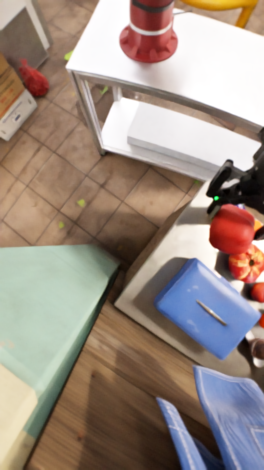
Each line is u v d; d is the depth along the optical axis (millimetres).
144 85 637
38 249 489
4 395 130
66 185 1430
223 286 527
